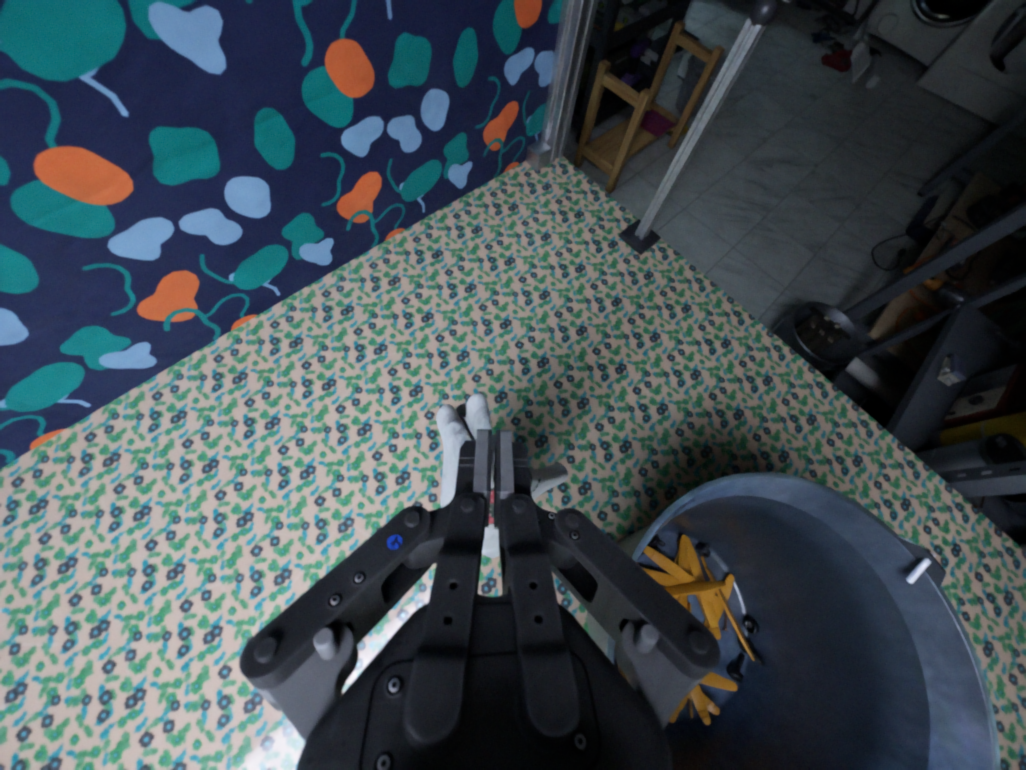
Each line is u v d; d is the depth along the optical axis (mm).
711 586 486
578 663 96
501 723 85
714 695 473
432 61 501
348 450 546
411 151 584
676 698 97
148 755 404
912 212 2016
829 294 1739
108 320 456
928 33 2458
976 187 1822
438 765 78
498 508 145
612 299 687
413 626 100
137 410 537
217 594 466
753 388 648
